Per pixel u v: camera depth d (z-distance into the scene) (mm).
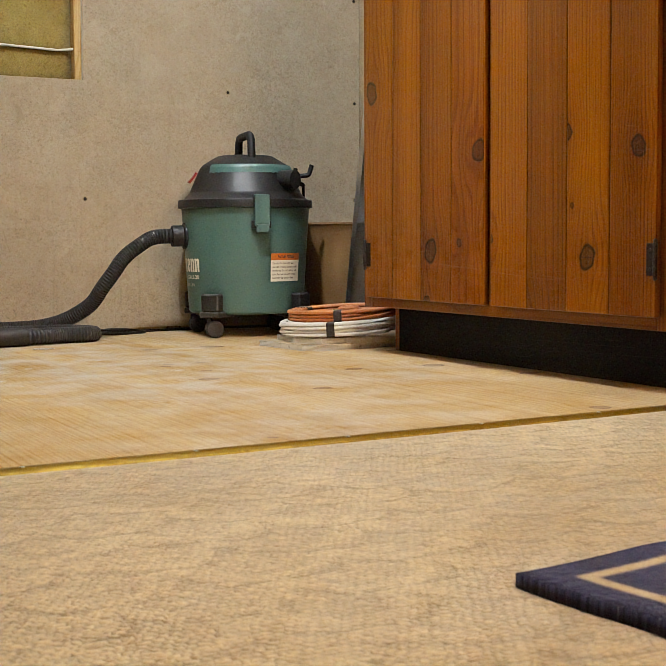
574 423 1612
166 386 2044
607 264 1961
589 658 706
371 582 868
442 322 2537
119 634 754
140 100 3236
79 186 3169
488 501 1135
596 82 1964
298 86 3463
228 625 772
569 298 2045
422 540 989
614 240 1944
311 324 2710
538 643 734
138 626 770
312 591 846
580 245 2015
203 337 3076
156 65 3251
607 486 1200
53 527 1038
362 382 2089
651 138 1863
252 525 1044
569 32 2016
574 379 2117
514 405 1790
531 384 2047
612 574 846
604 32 1943
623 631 755
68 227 3162
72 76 3171
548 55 2065
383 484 1217
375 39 2545
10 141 3074
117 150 3213
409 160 2452
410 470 1290
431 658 709
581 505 1115
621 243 1930
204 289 3075
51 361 2478
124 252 3052
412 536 1002
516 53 2140
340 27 3517
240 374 2222
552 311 2106
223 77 3348
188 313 3342
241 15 3363
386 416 1685
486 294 2258
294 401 1847
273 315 3314
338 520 1061
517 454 1382
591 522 1047
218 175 3059
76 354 2629
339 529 1028
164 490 1192
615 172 1935
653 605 773
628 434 1518
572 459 1348
